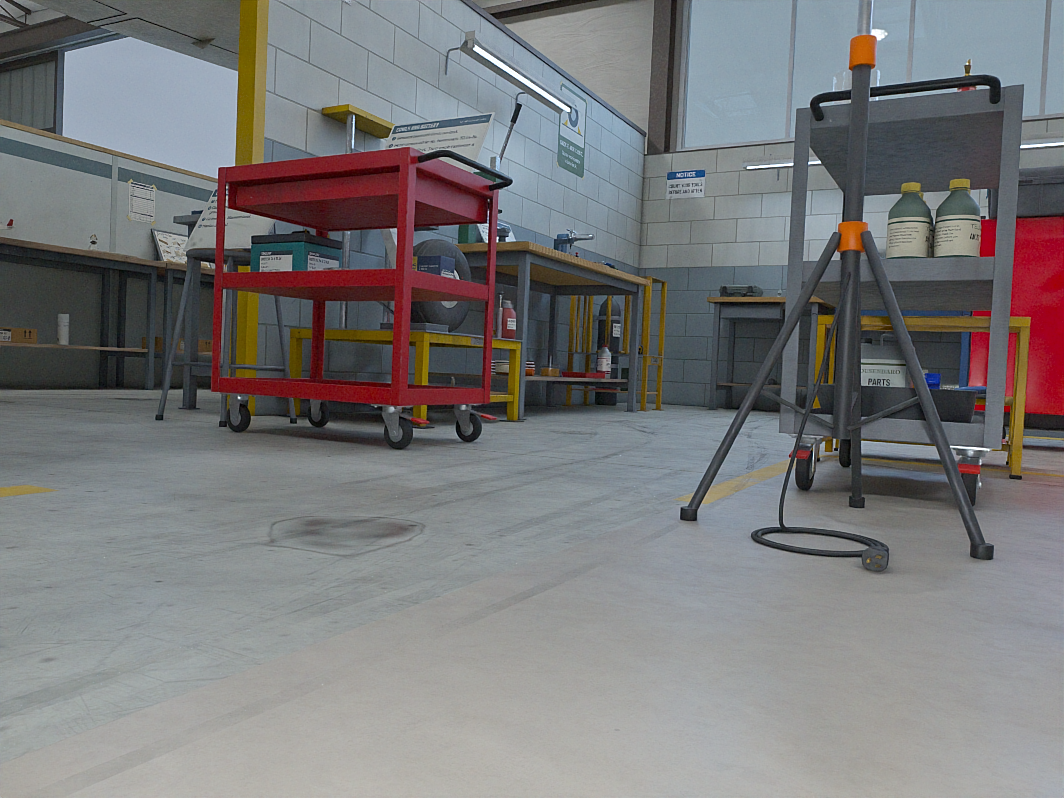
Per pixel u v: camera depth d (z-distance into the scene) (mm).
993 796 534
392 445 2518
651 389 7496
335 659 726
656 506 1650
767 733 614
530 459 2405
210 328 6801
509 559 1136
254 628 800
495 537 1279
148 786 500
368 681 680
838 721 642
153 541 1148
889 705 678
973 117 1817
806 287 1501
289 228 3790
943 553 1310
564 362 6322
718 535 1376
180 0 4123
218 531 1232
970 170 2259
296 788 505
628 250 7305
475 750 566
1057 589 1105
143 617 818
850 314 1495
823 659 784
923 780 552
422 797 502
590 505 1626
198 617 825
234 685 659
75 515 1303
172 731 574
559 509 1563
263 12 3586
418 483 1820
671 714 641
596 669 731
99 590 903
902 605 989
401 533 1274
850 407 1503
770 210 6979
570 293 5842
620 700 664
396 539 1232
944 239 1846
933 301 2266
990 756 592
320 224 3119
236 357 3629
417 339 3395
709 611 927
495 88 5256
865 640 848
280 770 527
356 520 1361
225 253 3090
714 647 804
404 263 2439
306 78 3831
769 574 1116
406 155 2433
